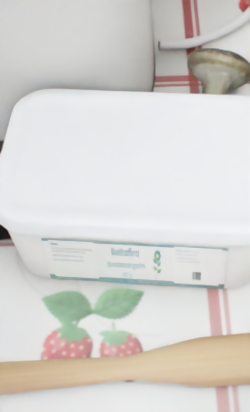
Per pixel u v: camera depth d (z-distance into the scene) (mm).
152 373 374
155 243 373
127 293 408
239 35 531
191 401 370
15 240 389
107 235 367
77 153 391
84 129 402
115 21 408
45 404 372
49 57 413
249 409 367
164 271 392
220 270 386
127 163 386
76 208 370
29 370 375
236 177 378
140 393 373
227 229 358
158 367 375
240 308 400
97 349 389
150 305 403
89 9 396
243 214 364
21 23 396
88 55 416
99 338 392
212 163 384
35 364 378
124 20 412
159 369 374
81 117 407
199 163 385
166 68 513
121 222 362
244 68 473
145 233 363
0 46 406
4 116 441
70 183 380
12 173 384
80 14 397
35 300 407
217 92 473
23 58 412
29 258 397
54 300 407
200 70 480
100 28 407
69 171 384
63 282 414
